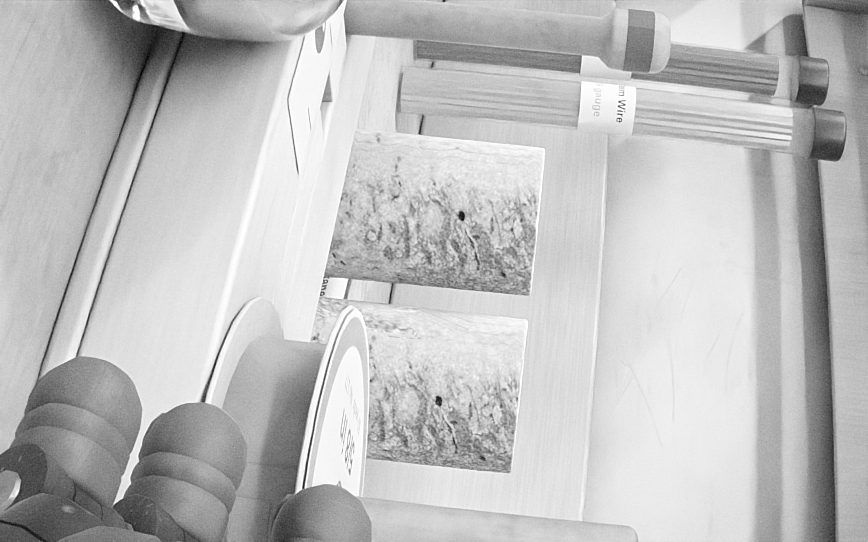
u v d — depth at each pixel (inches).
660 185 31.20
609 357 28.38
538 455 25.87
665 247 30.10
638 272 29.70
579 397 26.64
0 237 7.22
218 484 5.28
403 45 25.99
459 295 28.16
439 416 13.49
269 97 9.28
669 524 26.00
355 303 14.21
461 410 13.45
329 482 8.60
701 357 28.33
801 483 26.45
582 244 28.92
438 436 13.59
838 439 26.26
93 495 4.56
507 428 13.44
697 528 25.93
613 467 26.80
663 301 29.22
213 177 8.87
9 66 7.05
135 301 8.29
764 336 28.62
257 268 9.08
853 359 27.39
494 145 14.64
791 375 28.01
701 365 28.21
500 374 13.46
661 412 27.55
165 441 5.31
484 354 13.56
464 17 11.62
